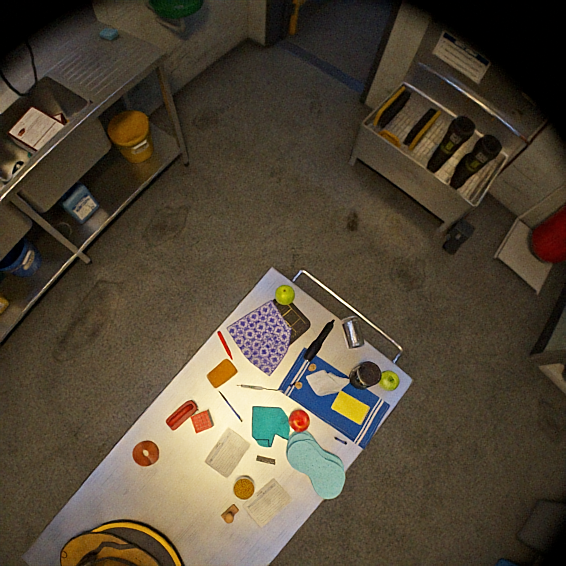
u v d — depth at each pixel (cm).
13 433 200.2
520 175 198.3
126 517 110.2
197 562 107.4
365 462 196.4
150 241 222.5
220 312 213.4
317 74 248.5
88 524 109.7
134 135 212.1
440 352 207.8
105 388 205.3
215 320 212.5
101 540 102.8
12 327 194.4
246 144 235.8
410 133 185.1
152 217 225.7
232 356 119.9
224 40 241.0
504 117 170.8
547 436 197.0
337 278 217.0
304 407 116.2
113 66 143.5
